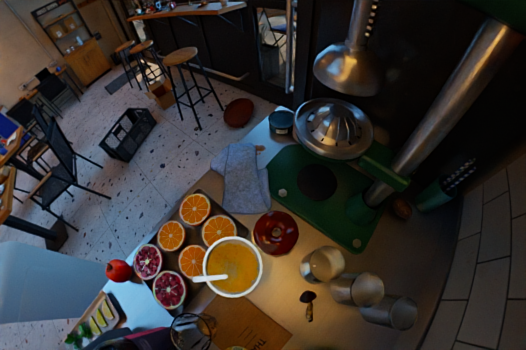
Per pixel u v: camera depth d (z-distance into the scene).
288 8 0.392
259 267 0.257
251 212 0.448
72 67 2.344
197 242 0.412
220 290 0.239
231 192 0.474
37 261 0.494
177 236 0.382
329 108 0.275
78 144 1.919
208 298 0.352
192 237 0.418
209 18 1.523
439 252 0.353
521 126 0.193
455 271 0.270
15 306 0.326
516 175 0.205
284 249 0.365
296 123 0.291
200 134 1.811
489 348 0.115
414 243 0.393
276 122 0.555
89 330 0.274
